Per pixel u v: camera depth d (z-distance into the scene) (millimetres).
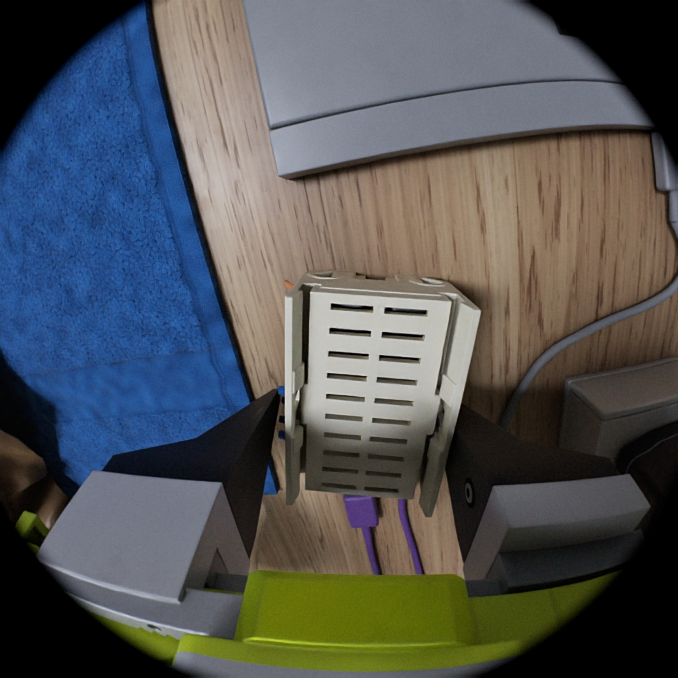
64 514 67
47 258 134
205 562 66
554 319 131
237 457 89
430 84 95
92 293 138
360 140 102
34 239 132
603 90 89
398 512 174
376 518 167
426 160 115
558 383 141
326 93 98
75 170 120
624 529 65
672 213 105
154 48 105
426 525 177
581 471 77
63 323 145
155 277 134
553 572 62
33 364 156
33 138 116
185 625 50
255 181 122
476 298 131
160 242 128
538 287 127
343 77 96
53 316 144
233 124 115
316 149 104
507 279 127
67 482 186
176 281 134
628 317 124
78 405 162
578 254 121
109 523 66
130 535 64
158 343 144
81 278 136
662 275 120
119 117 112
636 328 129
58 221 128
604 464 78
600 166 109
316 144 103
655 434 110
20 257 135
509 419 145
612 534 66
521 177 114
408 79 95
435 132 99
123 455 88
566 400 140
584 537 66
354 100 98
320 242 128
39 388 161
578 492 69
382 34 90
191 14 102
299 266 132
